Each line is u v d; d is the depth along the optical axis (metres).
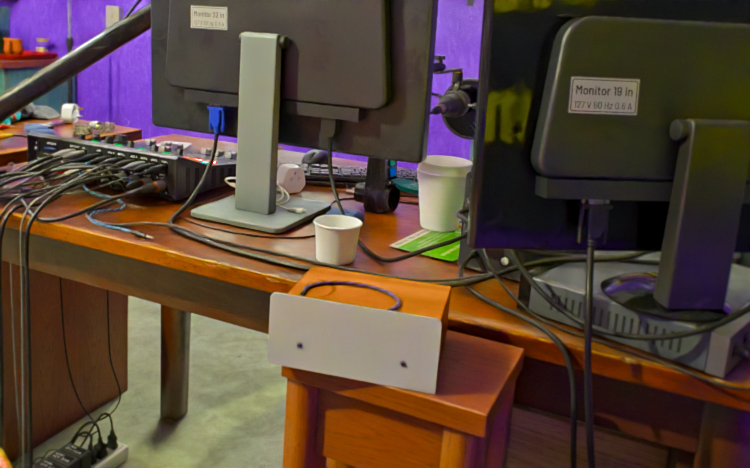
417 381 0.689
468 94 1.748
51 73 1.355
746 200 0.757
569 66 0.719
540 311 0.849
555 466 1.048
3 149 1.630
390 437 0.719
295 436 0.764
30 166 1.281
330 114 1.137
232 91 1.212
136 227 1.115
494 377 0.726
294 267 0.968
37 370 1.786
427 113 1.105
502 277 0.980
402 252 1.062
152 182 1.239
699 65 0.733
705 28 0.729
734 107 0.743
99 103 3.606
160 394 1.970
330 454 0.754
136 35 1.398
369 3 1.073
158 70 1.308
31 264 1.227
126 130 1.952
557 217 0.765
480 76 0.747
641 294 0.776
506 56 0.738
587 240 0.757
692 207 0.728
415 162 1.117
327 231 0.983
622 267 0.904
